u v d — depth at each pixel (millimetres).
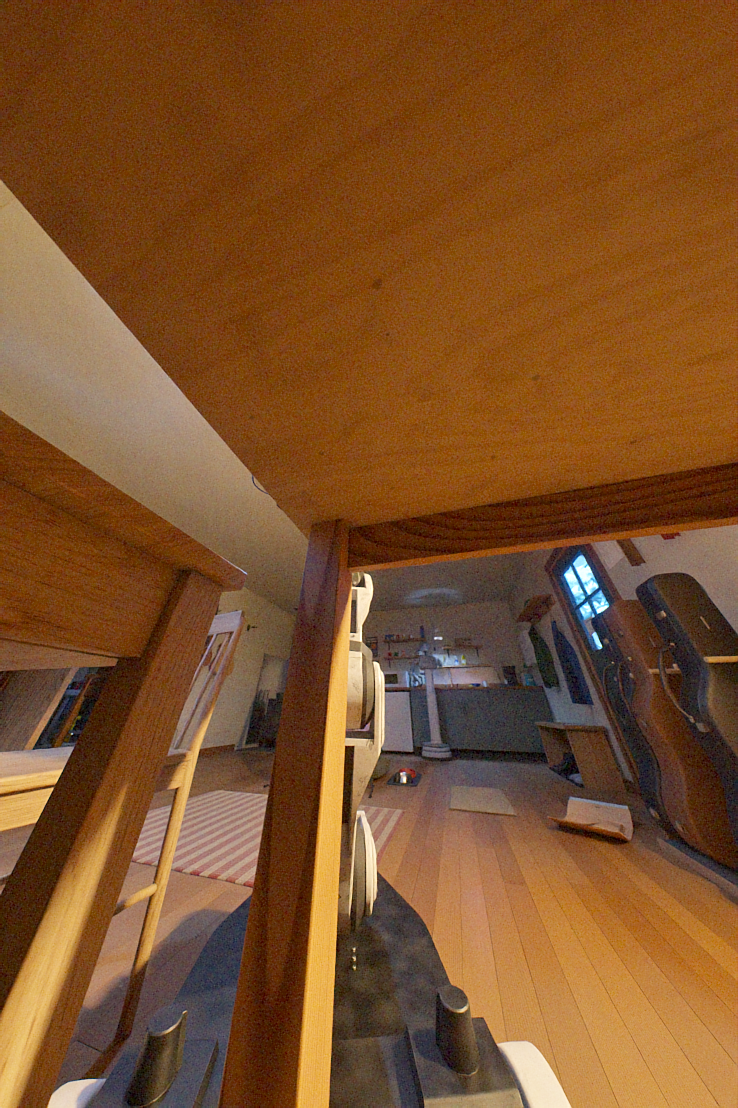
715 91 132
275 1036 179
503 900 904
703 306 202
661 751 1240
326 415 279
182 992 414
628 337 219
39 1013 180
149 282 194
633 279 189
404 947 499
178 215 167
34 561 221
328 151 148
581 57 126
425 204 163
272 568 4197
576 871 1076
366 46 124
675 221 167
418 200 161
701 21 119
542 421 282
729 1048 510
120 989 602
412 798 1956
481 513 390
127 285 195
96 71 130
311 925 202
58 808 226
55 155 150
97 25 121
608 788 2207
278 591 5009
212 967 455
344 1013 389
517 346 225
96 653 279
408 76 130
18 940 184
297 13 118
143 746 261
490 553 364
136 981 540
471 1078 286
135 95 135
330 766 266
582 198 160
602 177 154
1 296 1449
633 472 340
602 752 2327
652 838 1373
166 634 299
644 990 615
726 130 141
